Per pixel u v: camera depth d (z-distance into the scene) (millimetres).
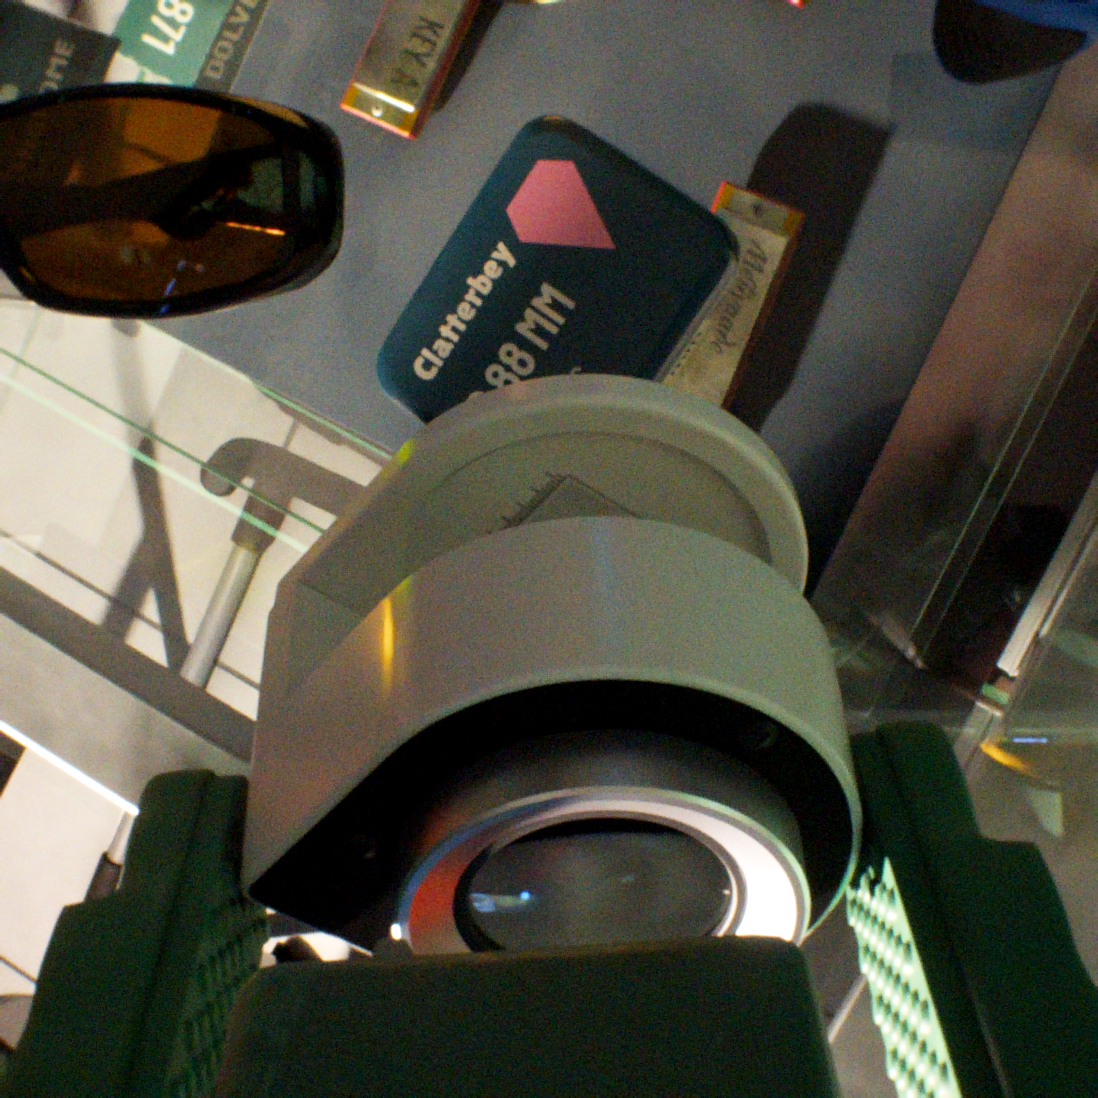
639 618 170
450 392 358
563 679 165
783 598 182
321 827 177
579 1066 94
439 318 358
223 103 357
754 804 168
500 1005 99
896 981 168
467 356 357
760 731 169
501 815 165
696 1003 98
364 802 174
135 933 168
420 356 360
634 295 347
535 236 351
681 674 166
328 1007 100
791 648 177
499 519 206
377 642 182
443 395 359
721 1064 93
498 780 167
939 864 169
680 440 197
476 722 168
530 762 166
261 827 184
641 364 348
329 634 206
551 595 172
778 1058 93
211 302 364
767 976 100
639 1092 92
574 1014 98
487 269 354
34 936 1457
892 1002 169
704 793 165
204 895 175
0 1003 854
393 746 170
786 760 172
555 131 349
